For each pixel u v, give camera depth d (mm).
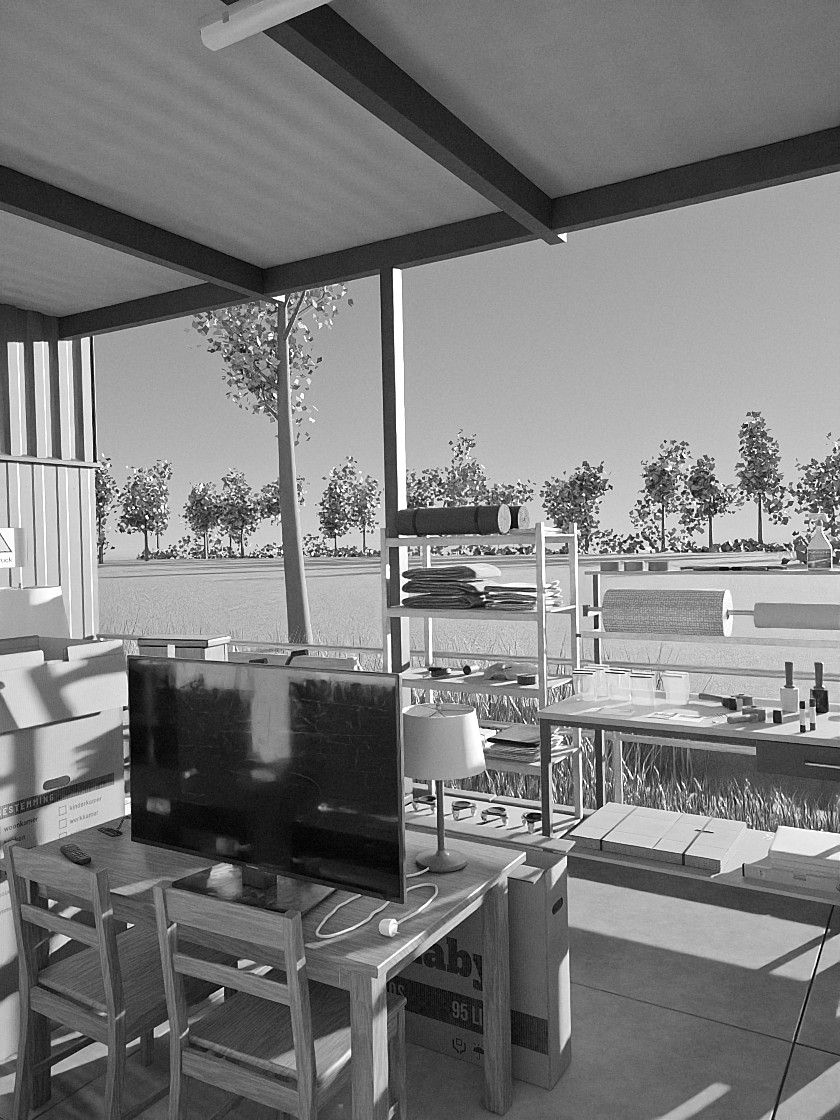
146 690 2533
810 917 3811
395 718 2080
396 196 4690
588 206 4647
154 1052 2900
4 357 6583
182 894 2087
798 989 3215
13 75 3454
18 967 2930
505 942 2558
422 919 2139
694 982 3273
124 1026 2280
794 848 3704
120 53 3310
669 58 3422
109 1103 2254
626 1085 2671
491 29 3199
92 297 6452
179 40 3232
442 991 2839
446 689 4715
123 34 3191
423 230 5186
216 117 3802
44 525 6863
